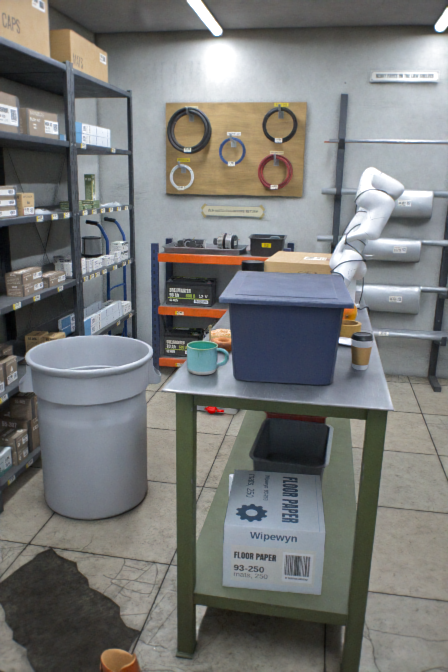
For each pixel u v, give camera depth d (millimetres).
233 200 4323
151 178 4395
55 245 3826
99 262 3541
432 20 3672
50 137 2776
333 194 4081
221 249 4011
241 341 1546
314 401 1450
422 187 4052
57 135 2838
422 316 4288
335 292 1575
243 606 1685
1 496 2500
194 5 3301
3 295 2683
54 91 3528
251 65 4050
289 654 1780
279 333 1524
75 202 3046
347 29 3876
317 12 3574
